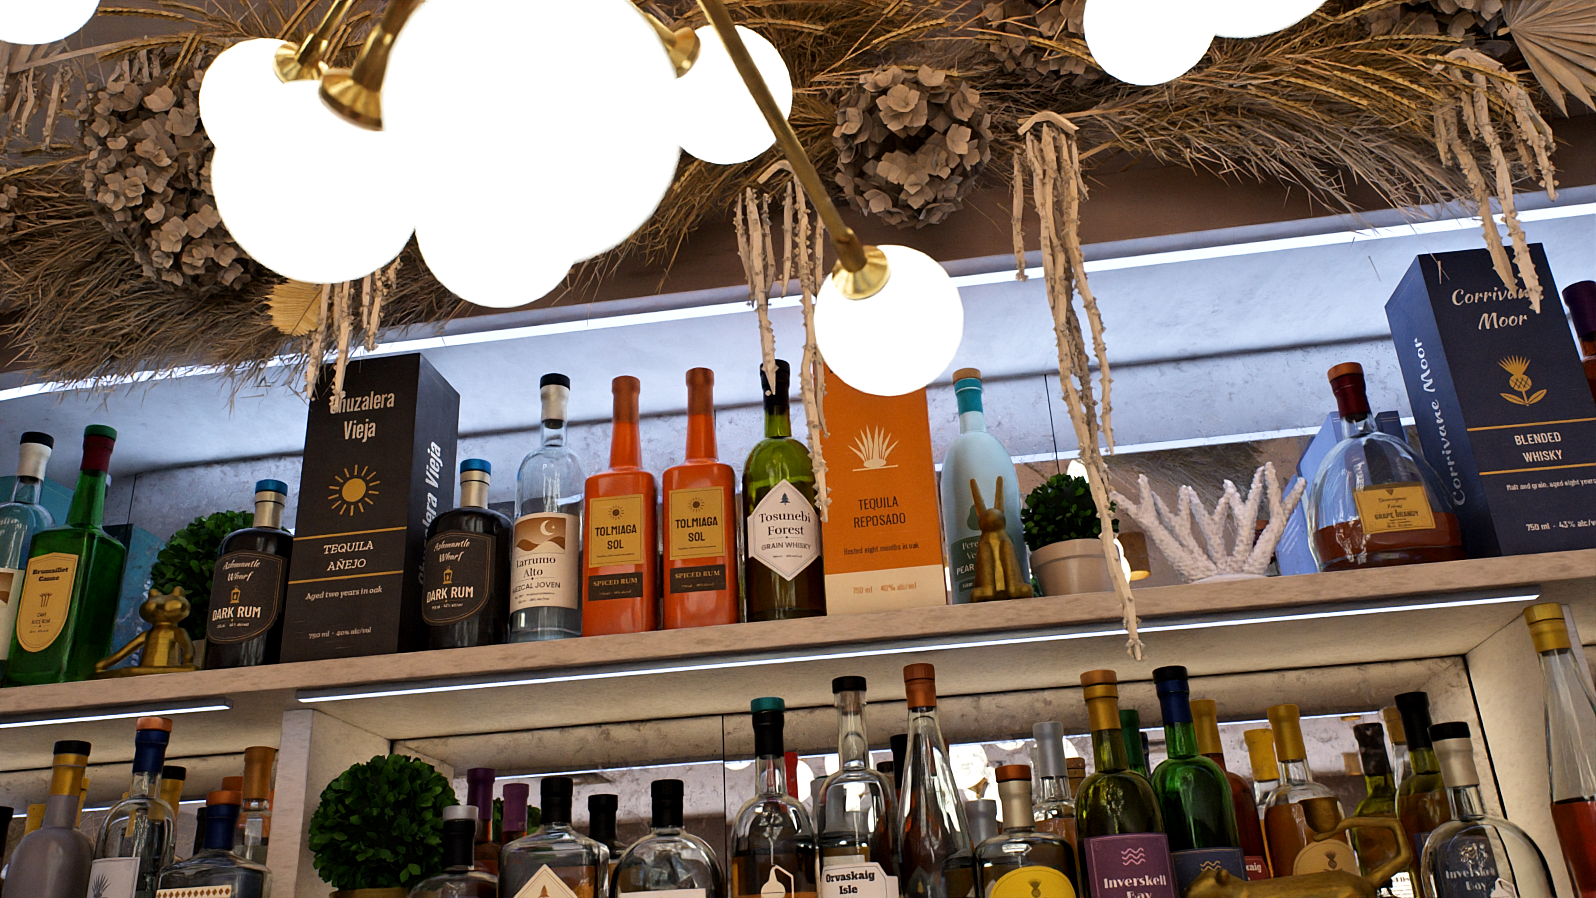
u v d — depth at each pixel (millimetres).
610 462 1340
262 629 1295
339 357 1142
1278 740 1298
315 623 1280
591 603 1254
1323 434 1366
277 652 1299
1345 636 1272
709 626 1211
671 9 1550
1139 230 1304
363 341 1417
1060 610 1169
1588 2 1128
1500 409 1191
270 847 1285
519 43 340
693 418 1345
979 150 1180
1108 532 999
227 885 1192
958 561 1338
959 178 1174
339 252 544
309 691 1262
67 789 1276
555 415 1371
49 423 1558
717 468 1293
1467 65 1055
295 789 1305
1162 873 1084
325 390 1387
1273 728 1308
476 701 1345
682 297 1364
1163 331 1489
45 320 1338
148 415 1560
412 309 1338
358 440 1356
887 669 1305
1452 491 1229
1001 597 1216
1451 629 1267
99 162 1222
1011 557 1212
